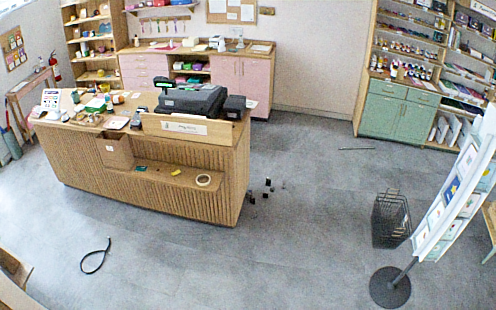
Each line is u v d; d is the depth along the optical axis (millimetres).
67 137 2097
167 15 3293
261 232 2331
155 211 2477
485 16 1939
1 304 1047
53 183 2704
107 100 1983
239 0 3000
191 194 2133
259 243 2245
